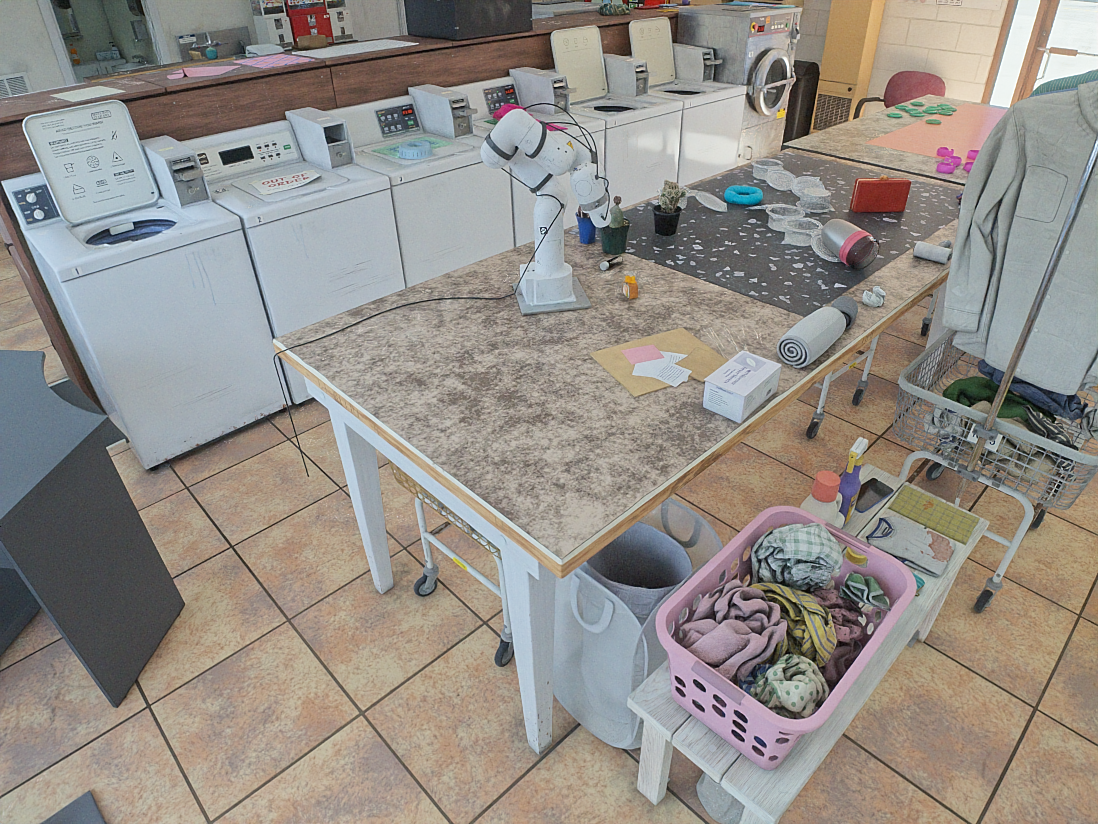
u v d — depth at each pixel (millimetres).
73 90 2822
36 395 1887
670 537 1722
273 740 1833
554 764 1772
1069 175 1568
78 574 1745
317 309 2969
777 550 1414
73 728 1856
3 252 4878
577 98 4181
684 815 1658
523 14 3811
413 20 3788
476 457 1388
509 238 3599
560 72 4051
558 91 3743
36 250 2445
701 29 4592
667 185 2300
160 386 2635
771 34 4558
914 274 2066
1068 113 1510
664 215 2291
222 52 6487
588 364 1671
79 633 1753
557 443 1421
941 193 2692
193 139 2897
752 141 4922
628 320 1851
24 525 1571
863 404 3069
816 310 1740
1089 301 1640
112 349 2454
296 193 2784
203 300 2619
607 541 1242
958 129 3548
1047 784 1676
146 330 2513
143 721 1876
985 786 1682
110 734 1843
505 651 1976
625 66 4160
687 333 1779
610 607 1517
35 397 1878
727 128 4545
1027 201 1649
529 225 3660
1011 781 1688
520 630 1524
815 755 1312
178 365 2652
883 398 3104
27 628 2136
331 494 2650
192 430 2802
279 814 1671
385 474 2741
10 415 1808
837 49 5603
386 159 3168
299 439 2940
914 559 1691
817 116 5972
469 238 3413
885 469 2702
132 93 2687
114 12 7107
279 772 1762
